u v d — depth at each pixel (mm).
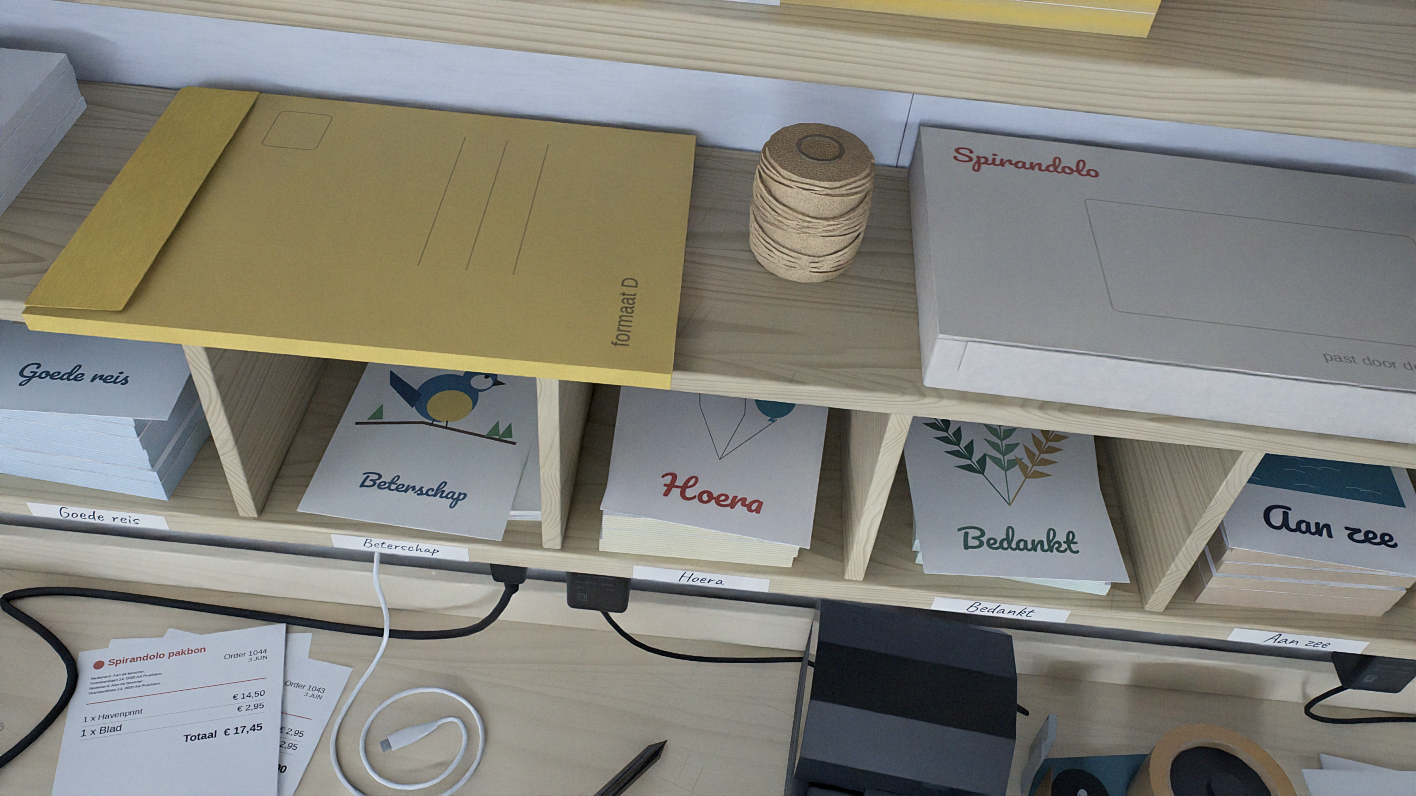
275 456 590
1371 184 572
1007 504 599
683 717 852
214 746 803
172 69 594
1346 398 466
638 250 520
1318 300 500
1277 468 583
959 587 581
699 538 567
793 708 865
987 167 554
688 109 590
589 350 471
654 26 331
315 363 637
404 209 528
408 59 580
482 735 825
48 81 545
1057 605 579
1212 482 519
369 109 584
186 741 804
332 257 499
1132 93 336
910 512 614
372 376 642
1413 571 542
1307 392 465
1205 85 332
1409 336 487
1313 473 583
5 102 526
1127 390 473
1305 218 545
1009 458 623
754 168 591
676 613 875
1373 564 543
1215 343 474
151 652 852
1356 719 894
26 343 557
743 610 870
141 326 460
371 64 584
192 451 596
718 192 573
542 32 335
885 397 481
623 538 570
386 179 543
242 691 834
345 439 608
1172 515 558
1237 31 349
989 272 495
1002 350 463
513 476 599
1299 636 581
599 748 829
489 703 847
